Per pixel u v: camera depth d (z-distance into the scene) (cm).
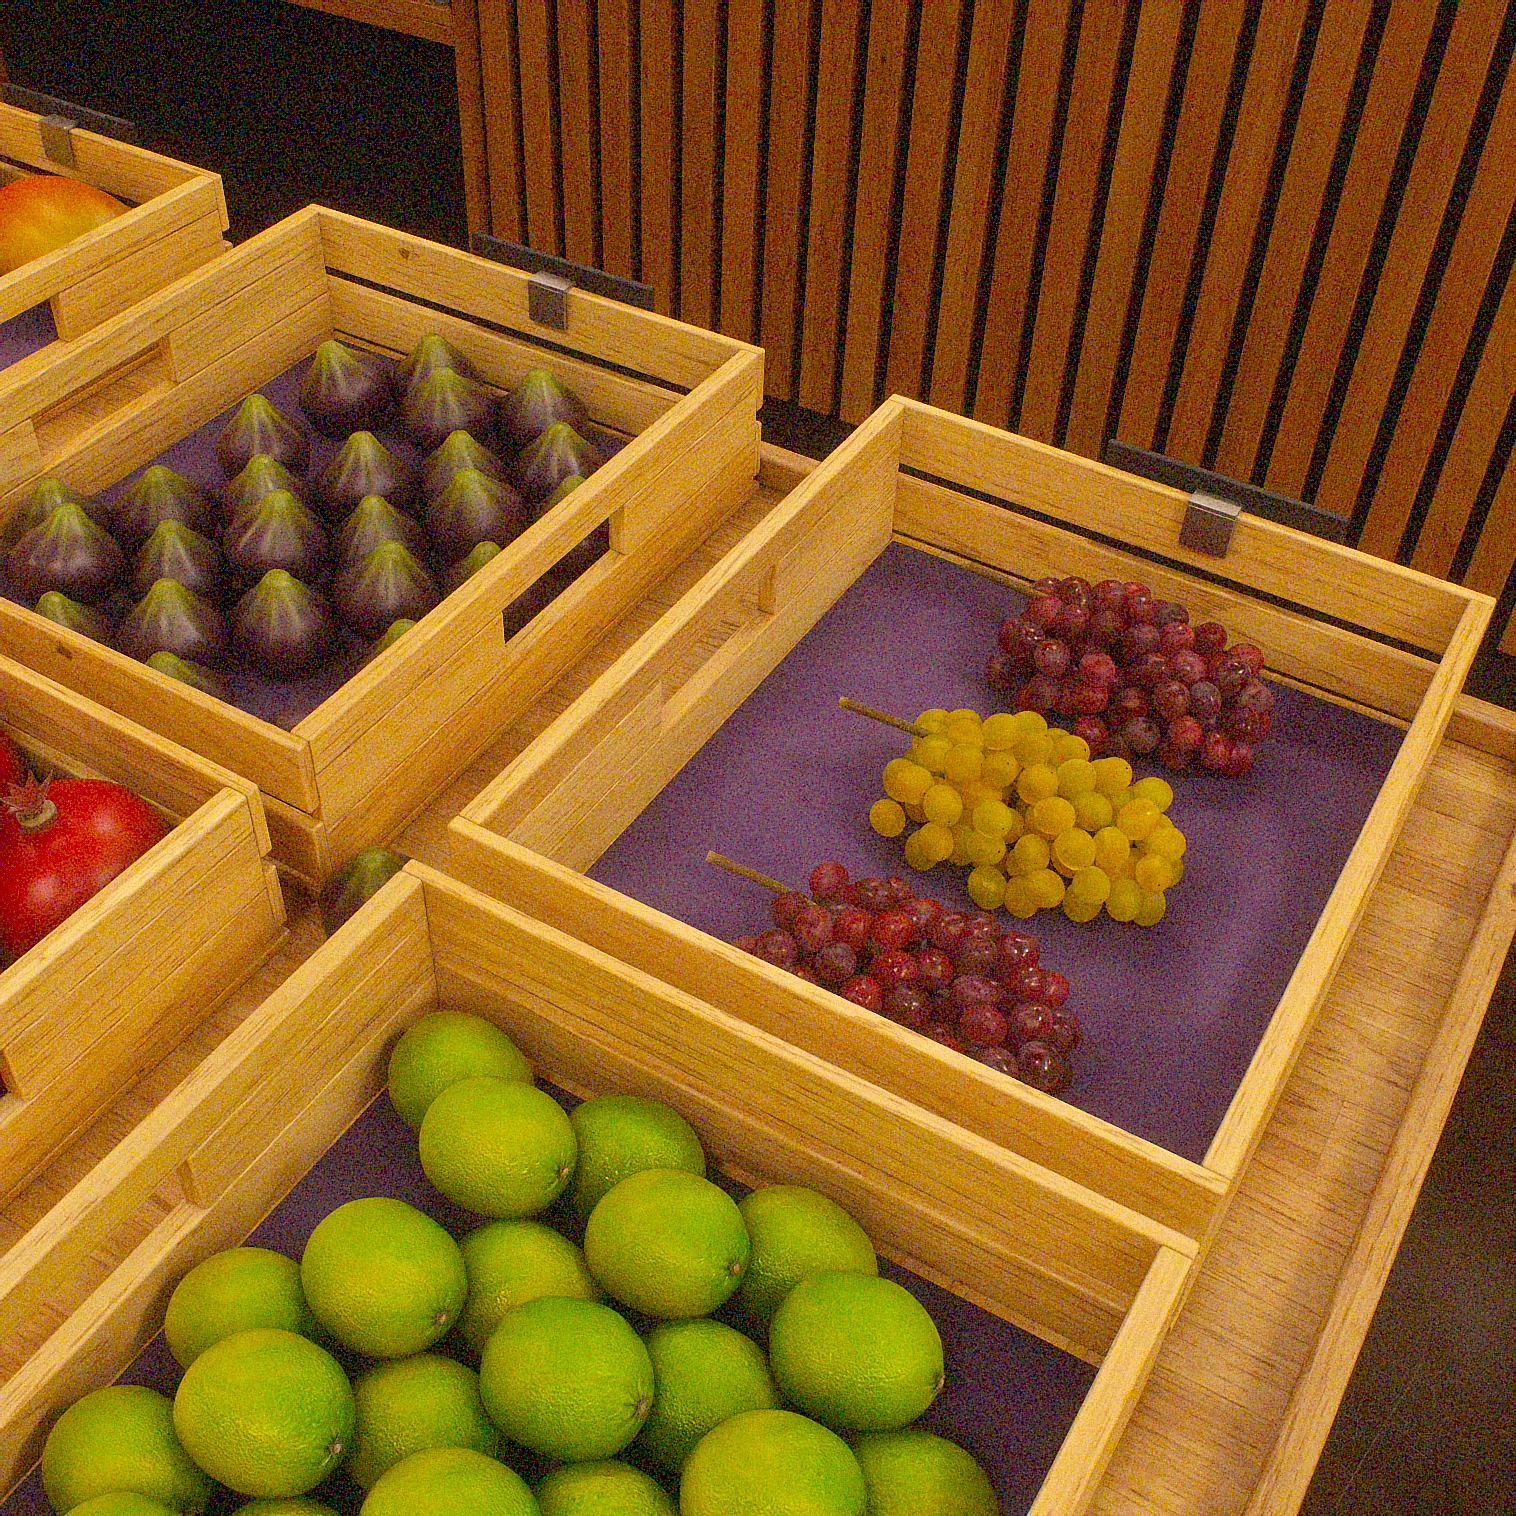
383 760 75.7
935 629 90.1
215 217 107.7
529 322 100.2
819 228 217.7
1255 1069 60.0
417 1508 49.5
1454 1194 161.5
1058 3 185.5
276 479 90.7
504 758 83.1
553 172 234.6
